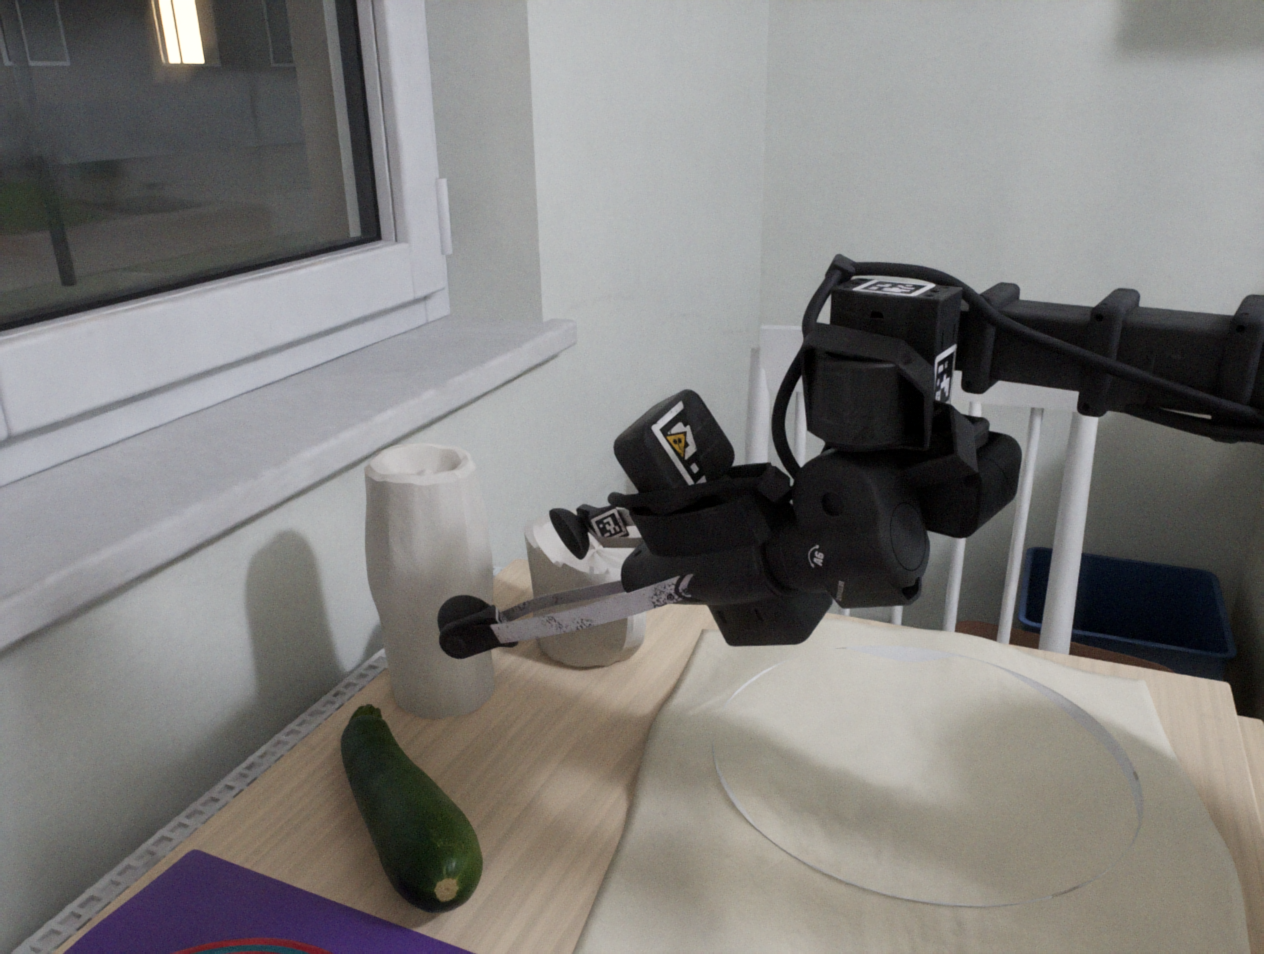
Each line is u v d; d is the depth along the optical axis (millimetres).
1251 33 1542
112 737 666
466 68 1080
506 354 1027
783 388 467
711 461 514
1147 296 1721
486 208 1129
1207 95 1590
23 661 599
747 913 532
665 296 1501
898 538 460
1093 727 669
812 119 1825
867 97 1778
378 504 669
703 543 510
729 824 592
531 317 1156
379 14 988
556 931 542
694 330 1643
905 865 553
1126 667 774
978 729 674
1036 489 1905
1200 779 651
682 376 1617
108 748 664
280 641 807
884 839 574
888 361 437
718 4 1550
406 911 557
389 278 1039
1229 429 425
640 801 631
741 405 1956
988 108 1712
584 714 727
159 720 702
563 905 559
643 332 1439
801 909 533
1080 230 1724
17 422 681
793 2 1770
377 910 558
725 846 578
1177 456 1792
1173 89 1604
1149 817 588
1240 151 1600
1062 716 682
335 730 713
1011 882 540
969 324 483
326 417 838
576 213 1195
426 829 539
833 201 1862
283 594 804
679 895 556
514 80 1065
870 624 840
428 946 533
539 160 1096
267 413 851
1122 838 570
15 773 603
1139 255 1704
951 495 471
